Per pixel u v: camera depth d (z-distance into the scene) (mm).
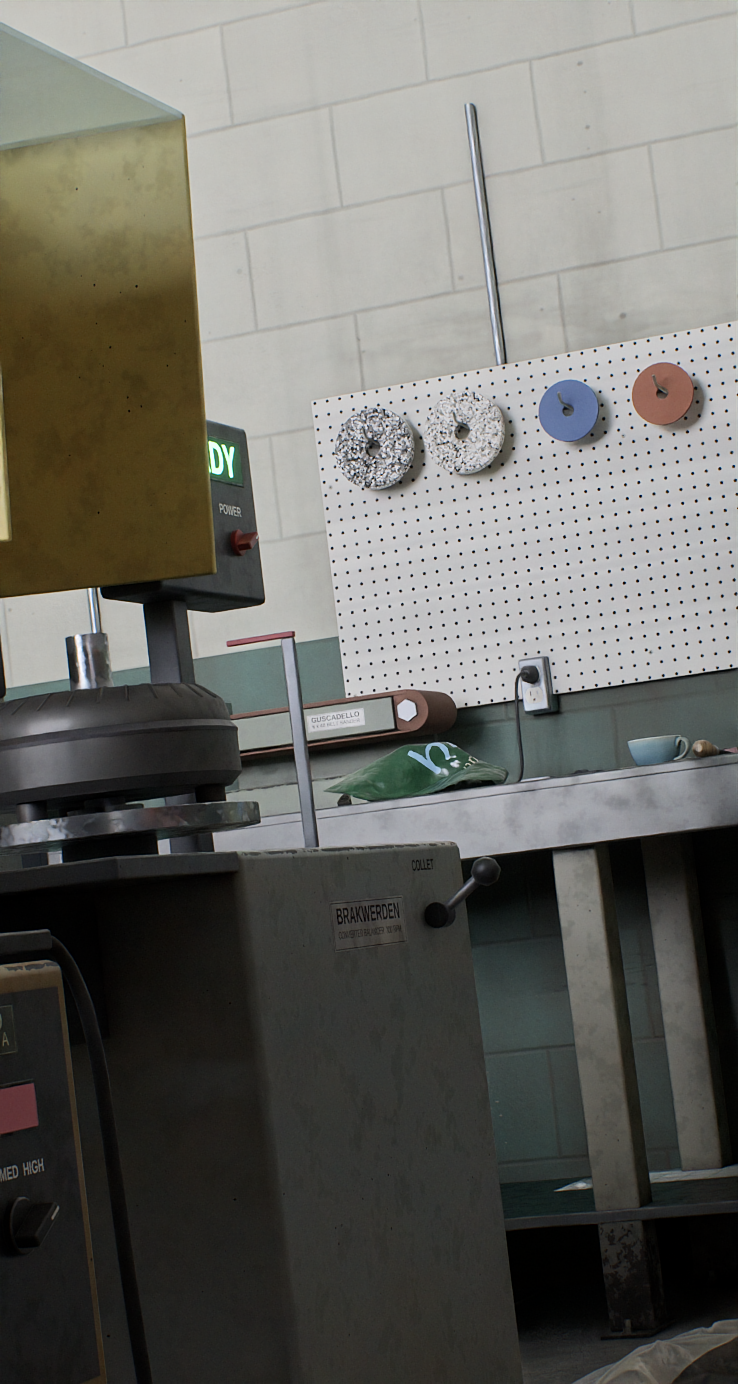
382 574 5540
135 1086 2739
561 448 5418
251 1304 2691
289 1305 2681
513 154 5493
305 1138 2758
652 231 5392
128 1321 2240
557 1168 5412
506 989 5457
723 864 5314
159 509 3288
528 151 5482
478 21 5524
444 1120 3100
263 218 5674
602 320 5422
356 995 2922
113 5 5802
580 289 5439
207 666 5693
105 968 2753
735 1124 5294
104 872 2477
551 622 5417
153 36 5769
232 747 3059
